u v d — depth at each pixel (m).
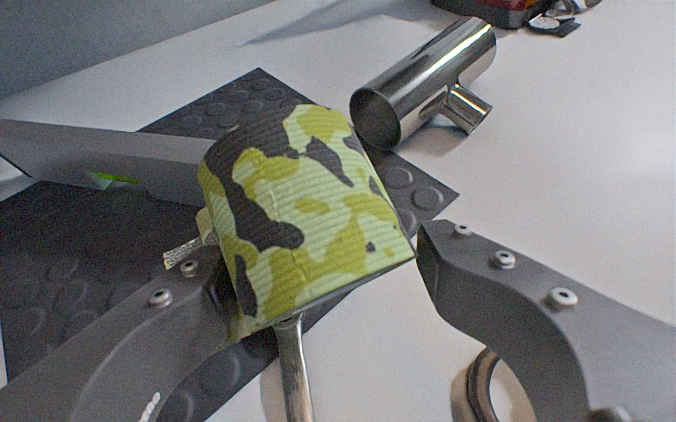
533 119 0.249
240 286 0.081
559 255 0.180
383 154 0.243
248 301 0.078
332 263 0.071
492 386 0.147
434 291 0.087
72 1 0.372
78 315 0.193
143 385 0.071
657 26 0.303
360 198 0.080
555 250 0.182
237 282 0.082
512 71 0.289
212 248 0.096
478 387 0.139
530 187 0.211
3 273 0.219
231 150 0.082
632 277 0.168
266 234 0.075
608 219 0.190
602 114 0.243
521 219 0.197
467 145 0.241
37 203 0.258
